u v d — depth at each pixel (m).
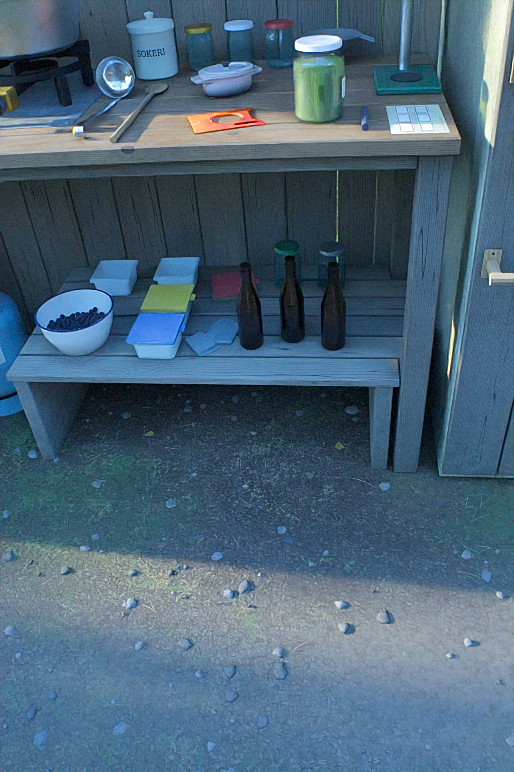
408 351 1.438
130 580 1.490
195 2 1.564
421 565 1.467
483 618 1.356
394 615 1.377
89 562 1.537
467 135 1.320
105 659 1.344
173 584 1.475
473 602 1.386
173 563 1.518
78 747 1.209
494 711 1.207
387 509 1.597
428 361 1.449
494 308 1.310
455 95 1.462
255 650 1.339
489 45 1.110
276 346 1.630
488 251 1.228
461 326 1.380
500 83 1.045
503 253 1.232
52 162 1.214
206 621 1.398
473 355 1.388
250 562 1.507
